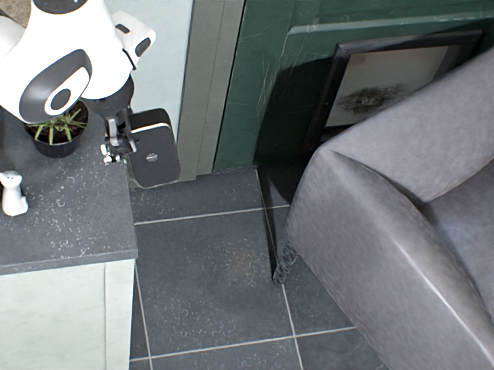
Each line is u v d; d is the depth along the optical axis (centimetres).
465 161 222.4
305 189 217.7
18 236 166.5
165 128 140.9
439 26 238.3
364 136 209.0
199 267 267.7
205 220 275.3
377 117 211.4
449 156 218.7
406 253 195.6
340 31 232.2
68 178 173.3
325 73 247.3
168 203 276.8
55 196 171.2
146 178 147.2
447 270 195.8
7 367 216.0
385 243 198.8
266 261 270.9
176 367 252.4
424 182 218.7
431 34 240.4
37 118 114.4
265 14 220.5
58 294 184.5
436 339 198.6
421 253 195.9
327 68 245.5
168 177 148.1
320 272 232.5
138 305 260.0
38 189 171.6
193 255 269.3
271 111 258.8
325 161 205.4
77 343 210.6
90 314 196.8
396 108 213.2
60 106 115.2
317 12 224.3
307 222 225.0
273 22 223.8
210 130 261.4
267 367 255.2
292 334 260.7
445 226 226.8
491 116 222.8
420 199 222.9
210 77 236.0
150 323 257.8
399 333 211.5
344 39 235.5
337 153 206.2
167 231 272.2
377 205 200.3
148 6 210.0
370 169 210.0
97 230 168.8
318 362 257.4
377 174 208.8
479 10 237.3
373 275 208.9
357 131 209.0
